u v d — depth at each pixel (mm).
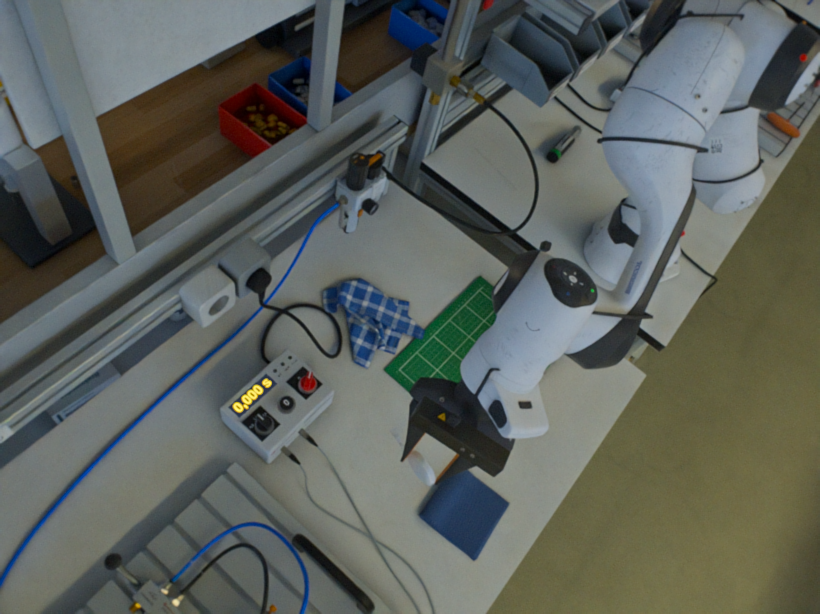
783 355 2433
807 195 2952
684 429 2181
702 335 2406
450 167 1417
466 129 1490
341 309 1180
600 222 1375
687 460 2122
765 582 1957
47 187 971
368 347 1141
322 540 968
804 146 3143
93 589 877
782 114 1715
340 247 1250
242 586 886
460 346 1185
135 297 917
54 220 1028
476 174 1422
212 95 1323
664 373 2284
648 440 2133
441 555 990
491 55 1277
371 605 864
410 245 1286
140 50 712
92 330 879
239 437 1024
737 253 2666
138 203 1153
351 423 1072
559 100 1599
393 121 1200
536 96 1270
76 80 635
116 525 924
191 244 1004
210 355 1079
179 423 1016
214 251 982
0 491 916
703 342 2390
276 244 1979
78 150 699
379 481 1031
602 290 778
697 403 2245
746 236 2730
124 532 921
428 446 1077
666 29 733
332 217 1284
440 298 1234
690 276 1390
